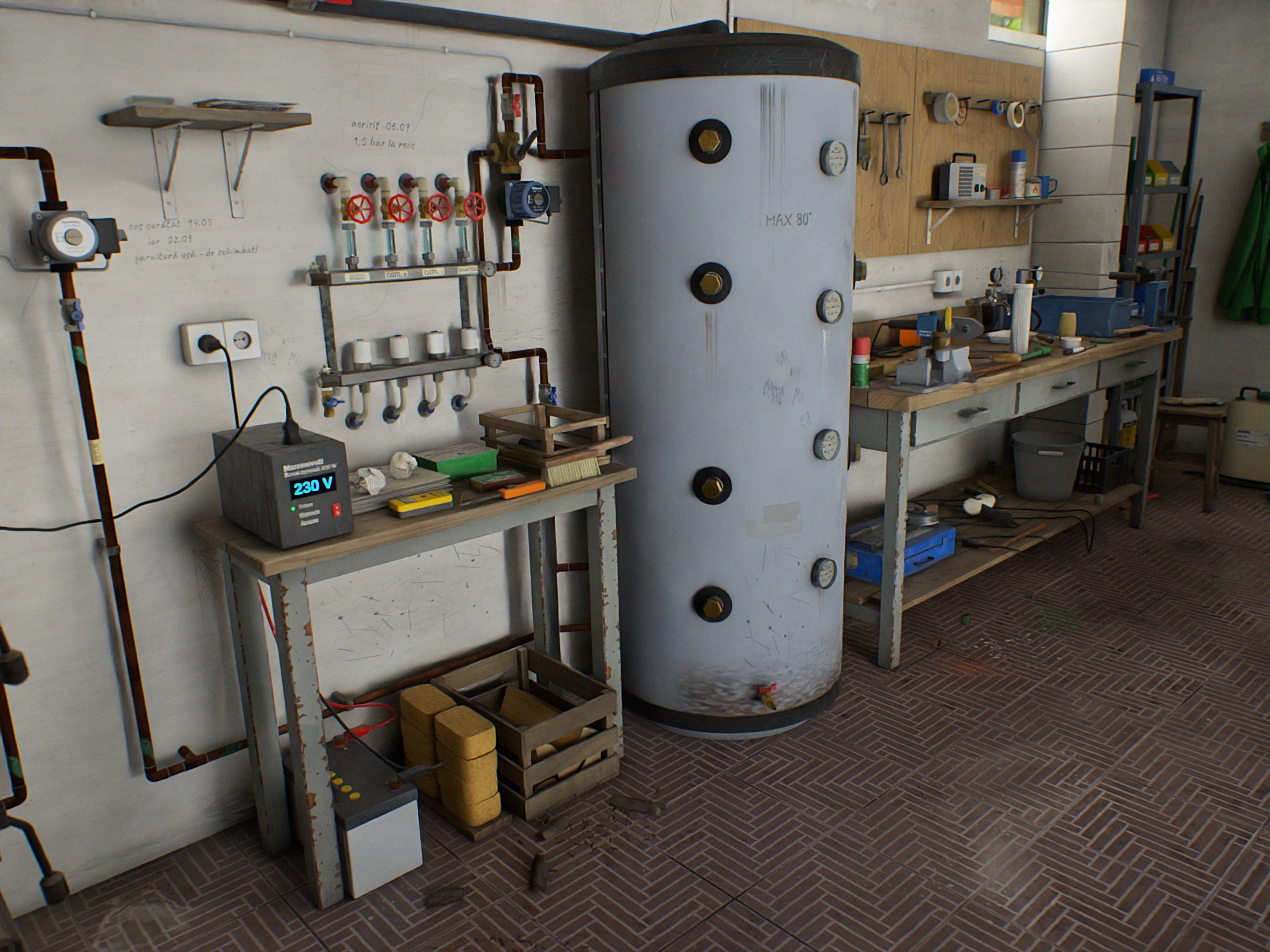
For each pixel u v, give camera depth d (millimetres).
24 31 1824
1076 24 4249
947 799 2410
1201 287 5295
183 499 2166
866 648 3244
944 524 3843
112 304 2003
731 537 2503
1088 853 2197
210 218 2103
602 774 2509
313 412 2336
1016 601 3594
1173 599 3576
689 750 2659
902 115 3596
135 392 2062
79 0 1875
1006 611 3509
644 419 2505
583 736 2482
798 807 2393
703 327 2374
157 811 2247
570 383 2853
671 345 2412
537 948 1956
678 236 2336
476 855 2245
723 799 2434
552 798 2403
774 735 2723
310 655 1956
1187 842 2226
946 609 3540
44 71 1856
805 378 2449
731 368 2391
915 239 3888
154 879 2192
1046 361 3363
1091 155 4307
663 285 2383
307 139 2214
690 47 2214
